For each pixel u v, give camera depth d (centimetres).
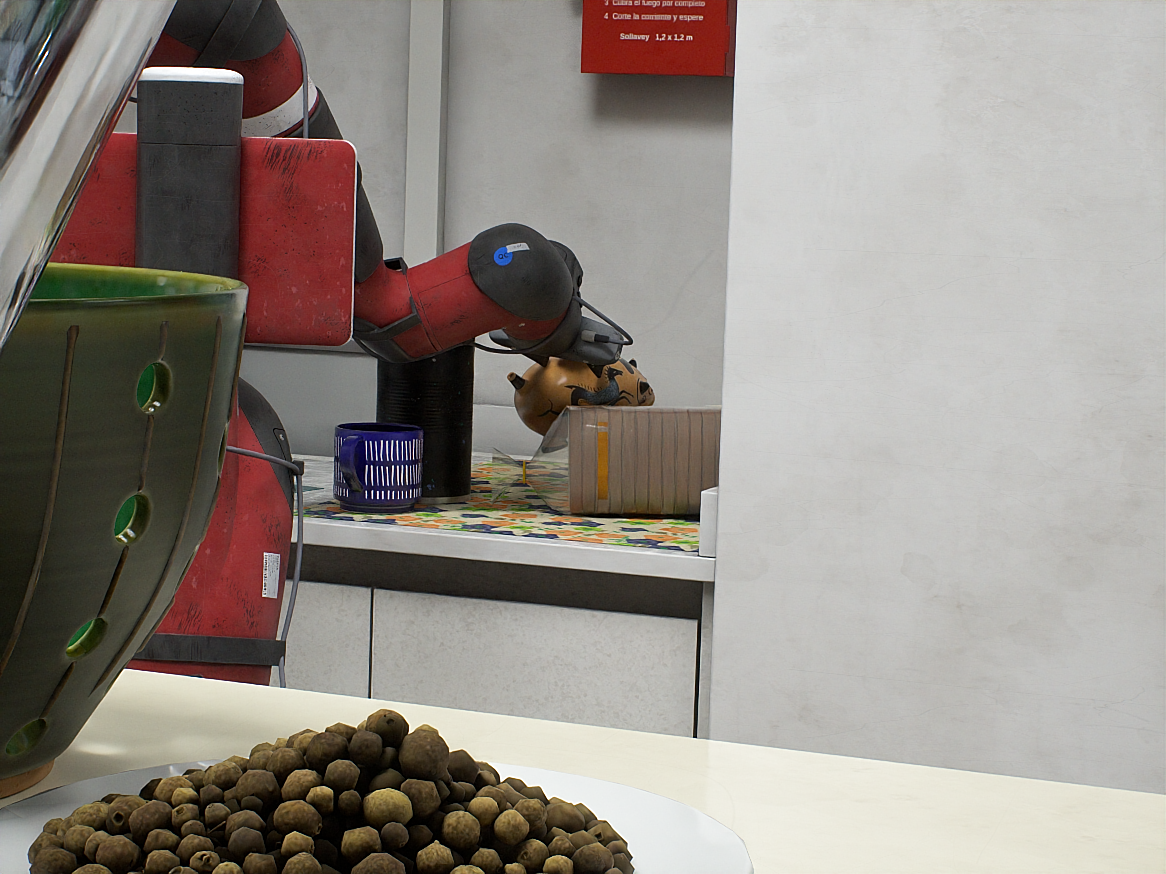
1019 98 224.4
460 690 251.0
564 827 45.1
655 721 244.1
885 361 230.6
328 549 260.5
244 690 62.3
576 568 243.5
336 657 255.5
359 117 316.2
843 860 49.0
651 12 295.4
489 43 309.3
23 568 47.3
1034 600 227.7
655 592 248.4
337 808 42.6
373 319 250.5
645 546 244.0
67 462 47.3
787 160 232.3
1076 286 224.0
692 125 301.2
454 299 251.4
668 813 47.4
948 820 52.2
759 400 235.1
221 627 205.0
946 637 230.8
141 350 48.1
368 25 314.8
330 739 43.1
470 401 270.0
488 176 310.8
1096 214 222.9
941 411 229.2
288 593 256.8
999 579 228.6
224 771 43.6
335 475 260.5
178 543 50.8
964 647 230.3
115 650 51.0
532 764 55.8
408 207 312.2
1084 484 225.2
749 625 237.3
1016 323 226.2
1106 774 226.7
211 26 226.7
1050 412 225.8
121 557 49.0
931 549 230.6
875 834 51.0
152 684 62.7
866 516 232.5
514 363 311.7
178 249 202.7
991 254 226.4
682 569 239.7
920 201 228.3
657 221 303.7
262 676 208.3
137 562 49.6
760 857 49.0
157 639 203.6
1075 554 226.0
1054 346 225.2
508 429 310.8
